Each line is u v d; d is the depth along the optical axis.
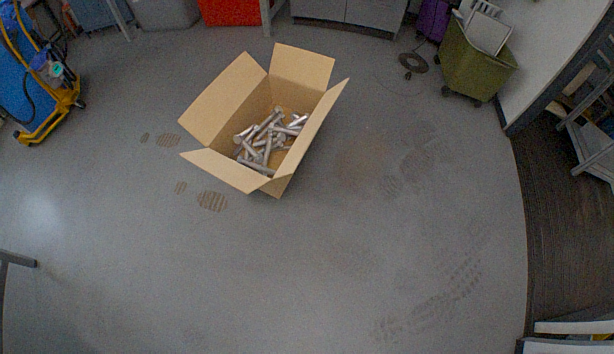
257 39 1.144
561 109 1.033
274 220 0.702
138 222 0.669
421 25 1.120
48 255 0.540
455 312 0.561
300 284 0.616
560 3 0.409
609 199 0.730
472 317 0.547
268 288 0.606
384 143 0.844
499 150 0.857
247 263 0.637
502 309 0.545
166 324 0.522
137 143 0.820
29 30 0.441
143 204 0.701
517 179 0.789
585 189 0.768
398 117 0.906
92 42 1.349
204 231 0.674
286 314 0.573
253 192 0.742
